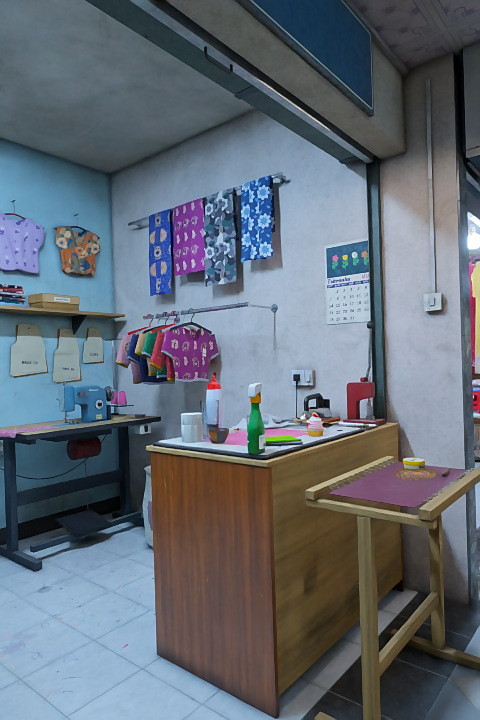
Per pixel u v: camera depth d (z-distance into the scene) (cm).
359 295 246.2
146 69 244.4
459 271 215.8
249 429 155.2
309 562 167.7
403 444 233.8
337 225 253.6
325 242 258.3
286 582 156.8
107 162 353.9
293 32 151.8
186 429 182.0
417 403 229.1
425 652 182.7
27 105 274.4
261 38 145.8
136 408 362.6
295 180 269.4
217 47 148.9
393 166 233.9
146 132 310.3
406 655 181.2
